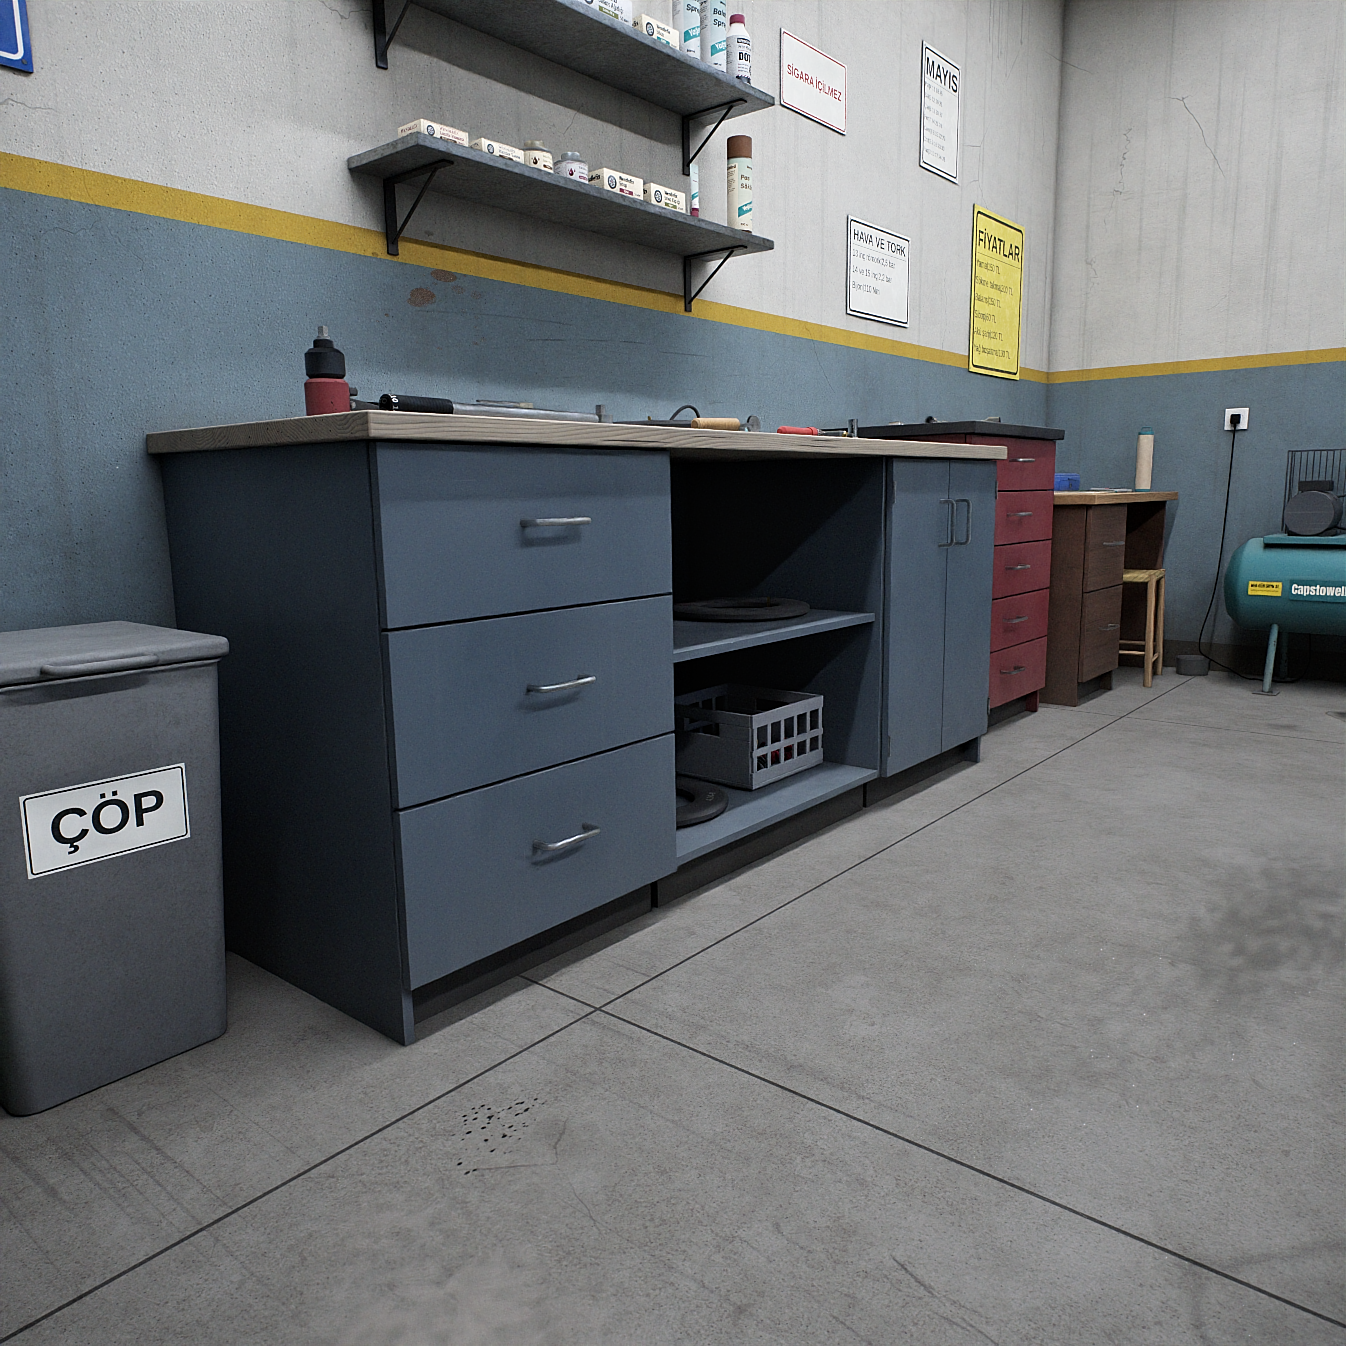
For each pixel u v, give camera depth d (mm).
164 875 1434
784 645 2663
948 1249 1088
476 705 1518
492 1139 1284
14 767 1270
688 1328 990
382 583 1380
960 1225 1123
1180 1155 1235
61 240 1593
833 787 2398
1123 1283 1038
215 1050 1501
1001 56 4013
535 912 1653
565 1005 1617
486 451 1486
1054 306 4630
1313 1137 1265
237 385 1827
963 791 2723
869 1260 1074
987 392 4214
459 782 1508
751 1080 1405
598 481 1667
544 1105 1354
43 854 1309
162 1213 1160
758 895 2045
